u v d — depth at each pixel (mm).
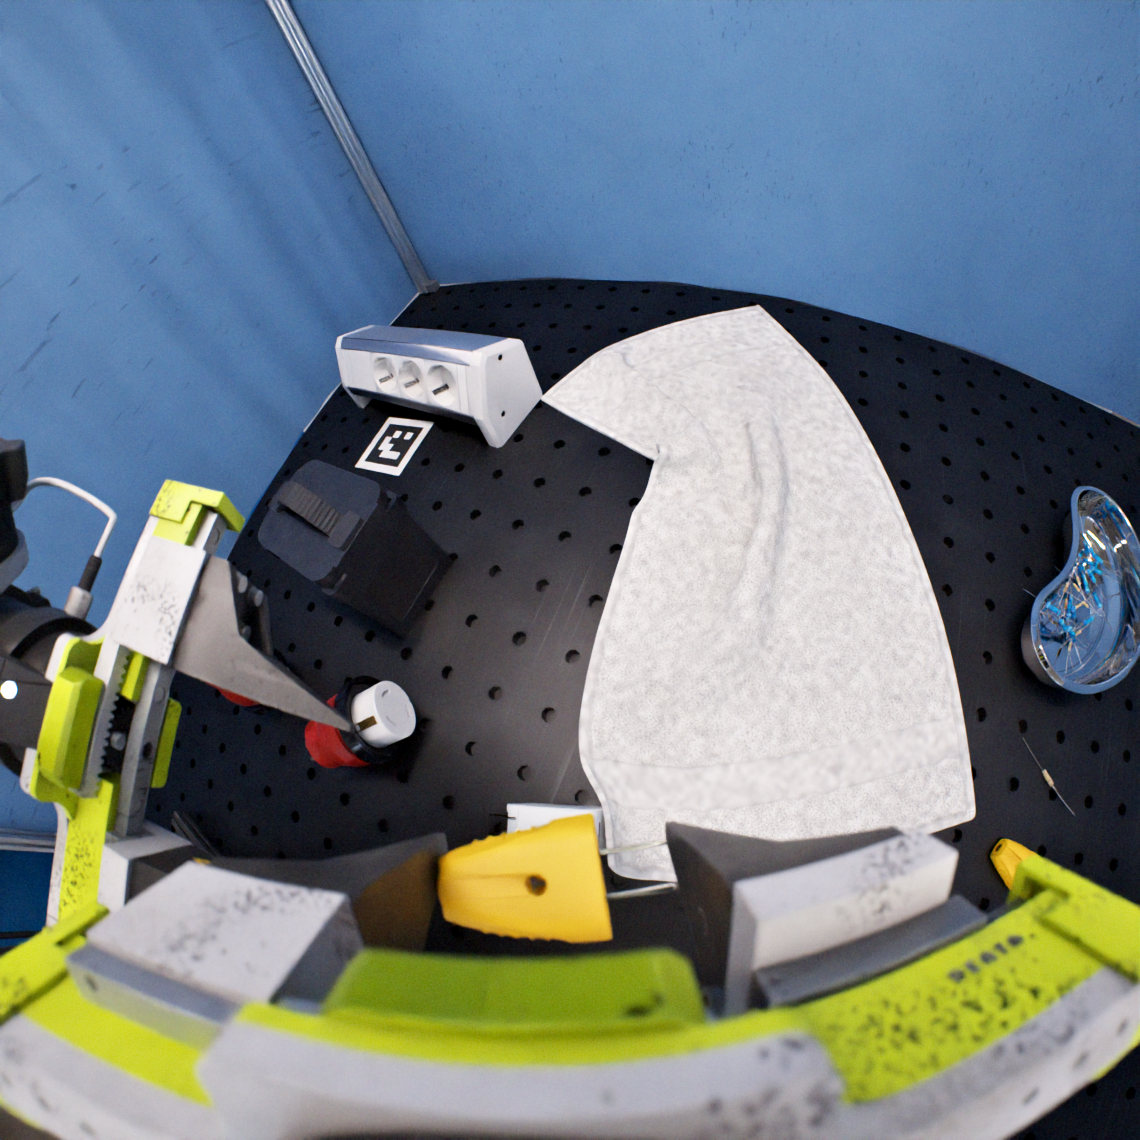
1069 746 252
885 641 334
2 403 208
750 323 510
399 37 284
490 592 431
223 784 407
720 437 445
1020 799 252
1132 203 166
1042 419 377
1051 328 334
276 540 353
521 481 476
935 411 413
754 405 430
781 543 376
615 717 359
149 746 109
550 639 401
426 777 372
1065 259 258
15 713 67
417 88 355
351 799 376
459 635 420
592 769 334
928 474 386
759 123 316
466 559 452
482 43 293
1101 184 174
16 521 253
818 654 344
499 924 96
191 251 338
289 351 544
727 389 469
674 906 295
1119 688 251
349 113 396
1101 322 279
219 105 260
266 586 511
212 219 340
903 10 150
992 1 110
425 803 363
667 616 383
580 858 103
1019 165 212
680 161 399
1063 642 287
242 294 434
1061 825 229
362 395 559
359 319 636
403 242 615
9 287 175
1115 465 329
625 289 592
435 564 433
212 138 278
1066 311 303
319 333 573
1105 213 191
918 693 311
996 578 330
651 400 467
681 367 495
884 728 308
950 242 331
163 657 102
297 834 370
